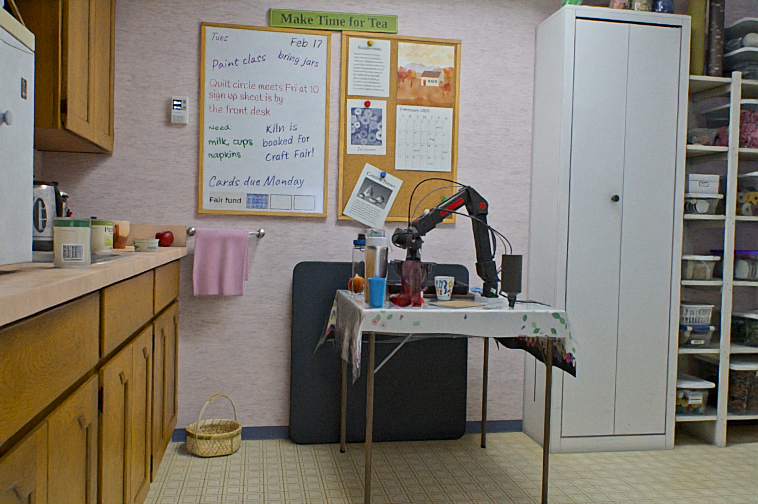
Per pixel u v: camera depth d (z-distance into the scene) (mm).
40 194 2136
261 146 3065
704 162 3335
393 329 2266
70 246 1379
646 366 3097
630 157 3045
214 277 2978
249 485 2564
